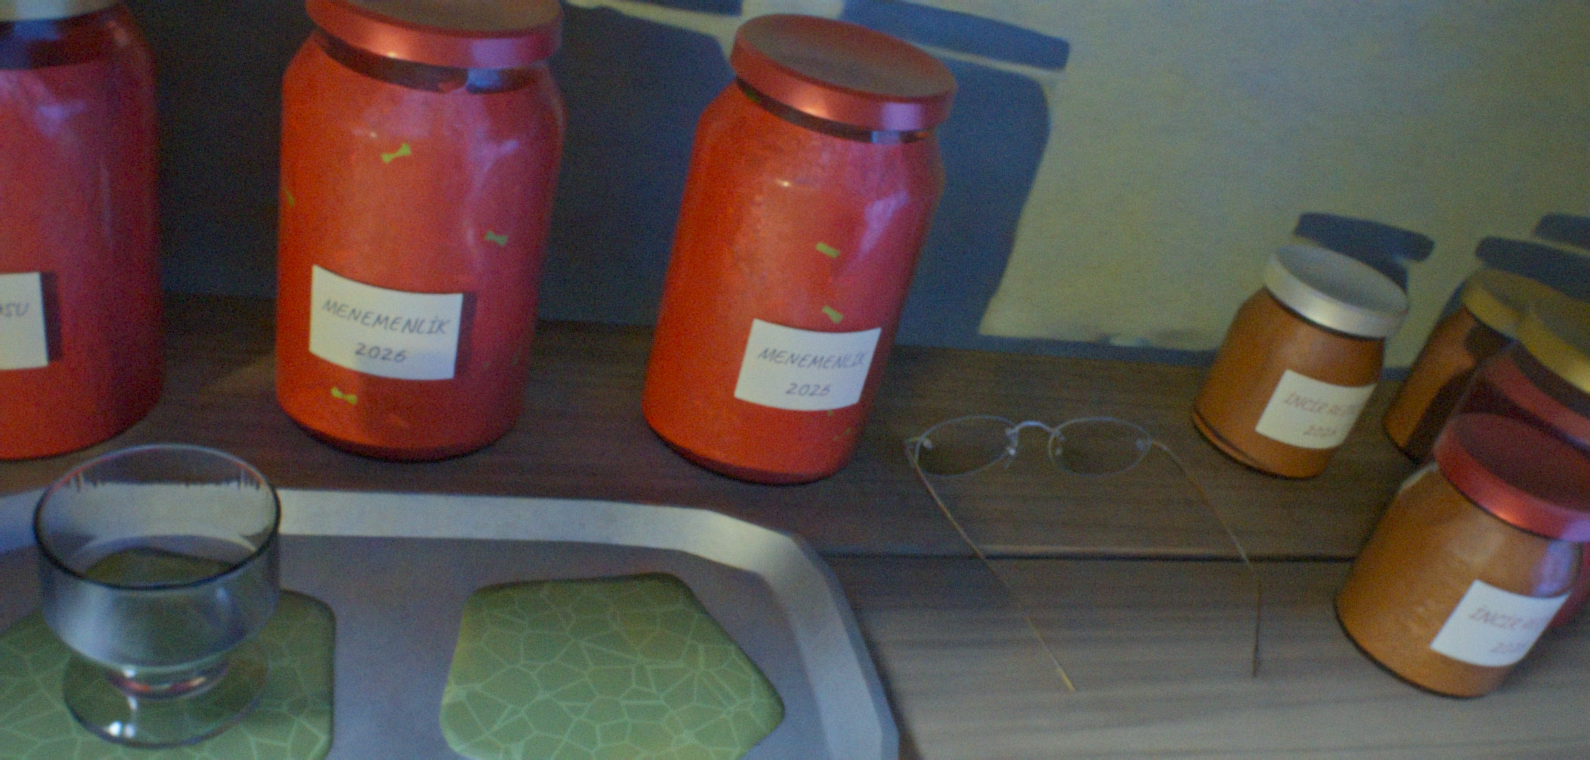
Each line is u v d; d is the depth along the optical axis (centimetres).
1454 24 66.1
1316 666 51.9
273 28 52.5
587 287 63.2
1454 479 48.9
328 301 45.1
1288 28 63.9
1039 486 58.4
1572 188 74.9
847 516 53.2
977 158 64.1
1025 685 47.0
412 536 45.7
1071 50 61.8
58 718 35.9
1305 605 55.3
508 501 46.4
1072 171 65.9
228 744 36.6
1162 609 52.7
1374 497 64.6
